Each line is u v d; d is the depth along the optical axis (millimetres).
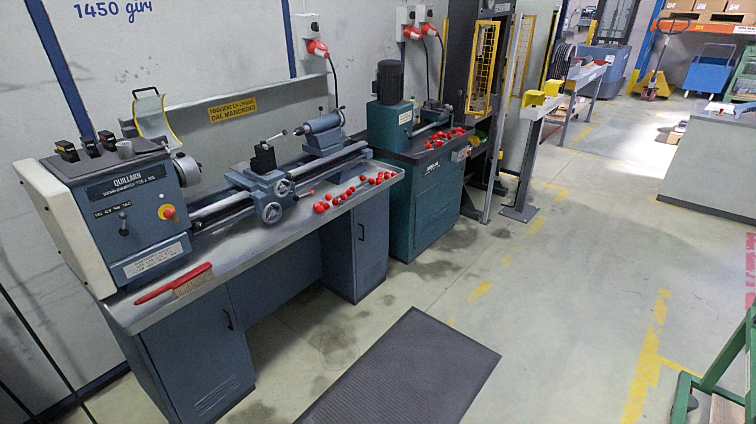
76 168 1192
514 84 3488
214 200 1717
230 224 1793
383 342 2189
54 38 1341
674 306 2423
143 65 1580
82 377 1811
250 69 1954
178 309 1426
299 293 2537
